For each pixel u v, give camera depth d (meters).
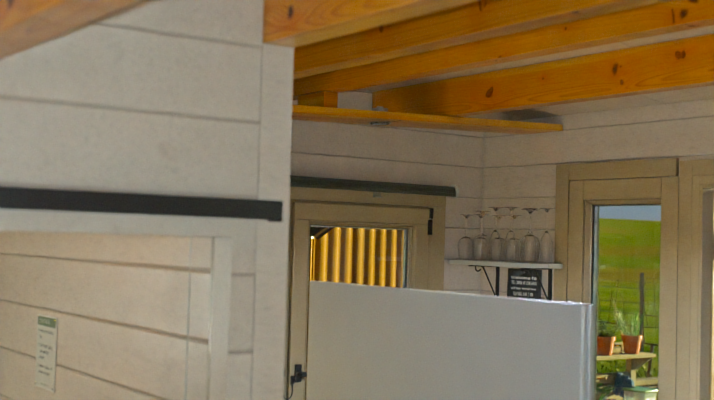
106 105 1.802
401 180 4.638
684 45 3.220
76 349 2.695
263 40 1.973
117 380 2.469
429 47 2.509
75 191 1.709
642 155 4.148
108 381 2.525
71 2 1.218
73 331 2.718
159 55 1.857
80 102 1.775
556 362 2.227
